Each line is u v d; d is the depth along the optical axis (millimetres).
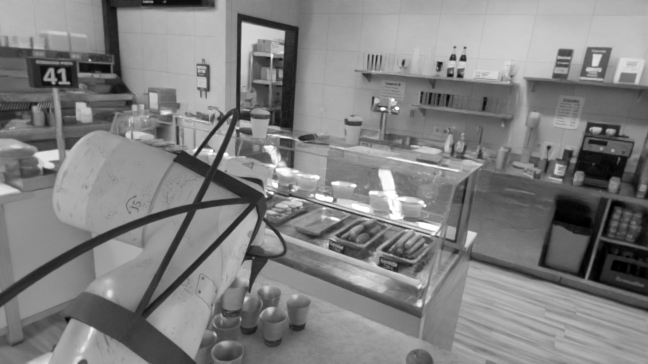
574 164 3618
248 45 6918
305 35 4945
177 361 307
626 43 3359
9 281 2152
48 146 3680
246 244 383
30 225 2192
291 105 5181
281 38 7616
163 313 307
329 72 4875
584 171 3359
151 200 360
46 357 1064
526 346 2623
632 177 3504
